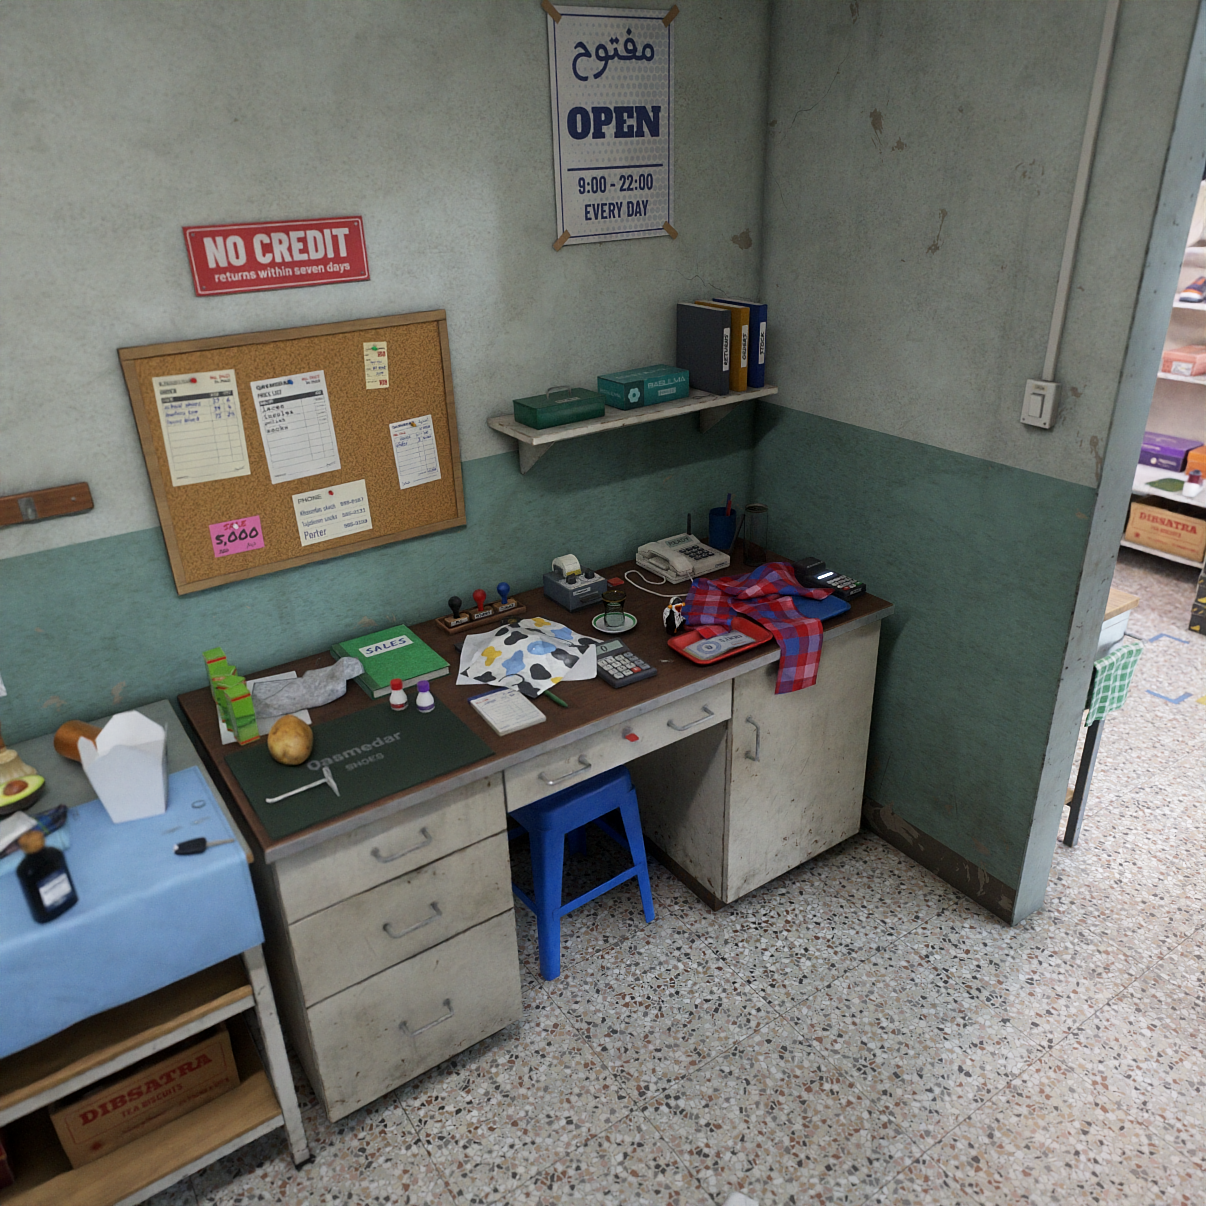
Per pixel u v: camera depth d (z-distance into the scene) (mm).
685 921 2487
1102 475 1931
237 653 2102
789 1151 1922
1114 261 1807
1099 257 1827
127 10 1617
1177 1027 2161
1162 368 4224
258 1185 1895
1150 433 4490
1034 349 1981
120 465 1844
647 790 2596
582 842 2705
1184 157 1712
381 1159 1933
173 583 1974
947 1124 1965
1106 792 2917
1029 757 2259
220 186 1779
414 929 1810
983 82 1924
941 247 2096
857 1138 1943
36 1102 1558
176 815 1681
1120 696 2374
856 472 2465
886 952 2375
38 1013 1471
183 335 1828
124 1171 1749
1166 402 4475
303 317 1939
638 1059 2121
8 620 1828
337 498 2090
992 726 2323
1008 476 2107
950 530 2272
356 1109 1938
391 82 1883
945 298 2120
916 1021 2190
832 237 2332
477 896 1926
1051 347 1936
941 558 2315
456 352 2149
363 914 1779
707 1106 2014
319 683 2010
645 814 2641
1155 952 2355
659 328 2437
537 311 2228
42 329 1700
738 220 2461
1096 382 1893
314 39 1784
